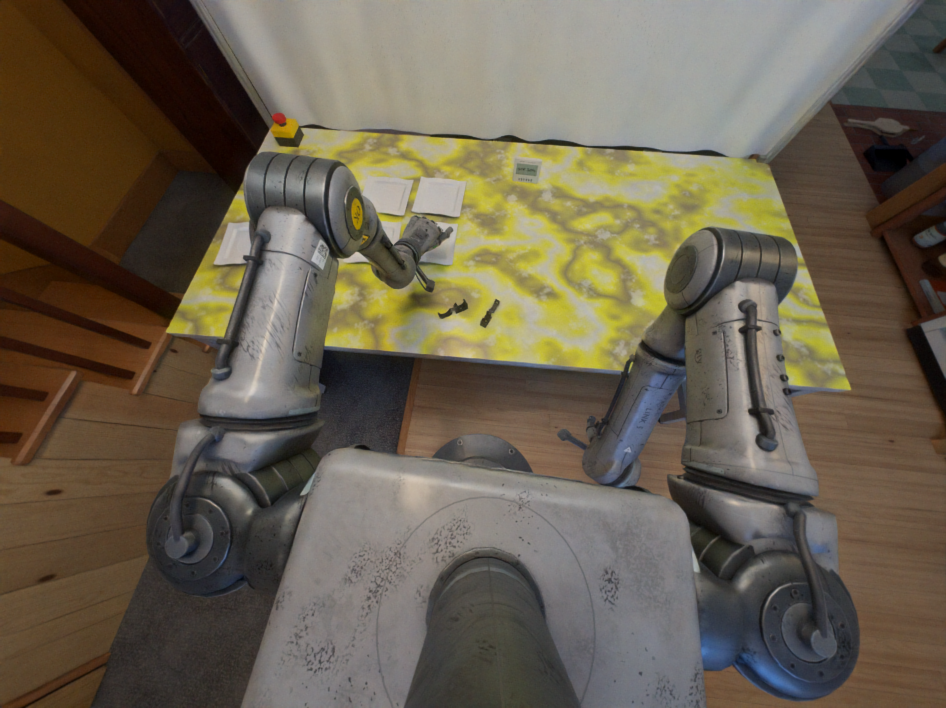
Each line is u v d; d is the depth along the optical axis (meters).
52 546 0.959
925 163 1.850
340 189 0.278
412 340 0.784
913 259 1.765
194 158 1.954
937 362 1.514
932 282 1.684
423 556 0.181
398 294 0.833
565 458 1.412
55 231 0.888
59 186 1.525
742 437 0.235
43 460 0.920
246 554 0.203
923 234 1.760
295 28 0.831
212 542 0.206
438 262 0.853
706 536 0.238
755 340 0.252
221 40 0.849
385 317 0.807
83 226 1.627
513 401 1.507
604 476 0.476
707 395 0.270
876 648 1.172
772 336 0.261
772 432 0.223
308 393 0.260
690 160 1.038
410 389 1.520
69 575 1.009
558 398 1.515
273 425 0.236
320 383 1.456
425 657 0.103
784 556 0.205
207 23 0.818
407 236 0.697
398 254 0.558
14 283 1.402
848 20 0.726
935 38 2.764
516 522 0.188
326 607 0.171
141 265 1.776
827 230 1.928
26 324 1.216
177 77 1.146
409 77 0.923
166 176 1.981
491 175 1.002
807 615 0.192
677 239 0.913
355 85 0.956
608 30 0.791
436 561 0.180
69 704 1.019
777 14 0.734
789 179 2.090
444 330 0.795
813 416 1.496
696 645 0.168
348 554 0.181
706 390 0.273
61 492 0.967
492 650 0.089
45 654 0.969
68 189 1.557
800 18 0.743
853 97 2.432
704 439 0.262
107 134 1.685
